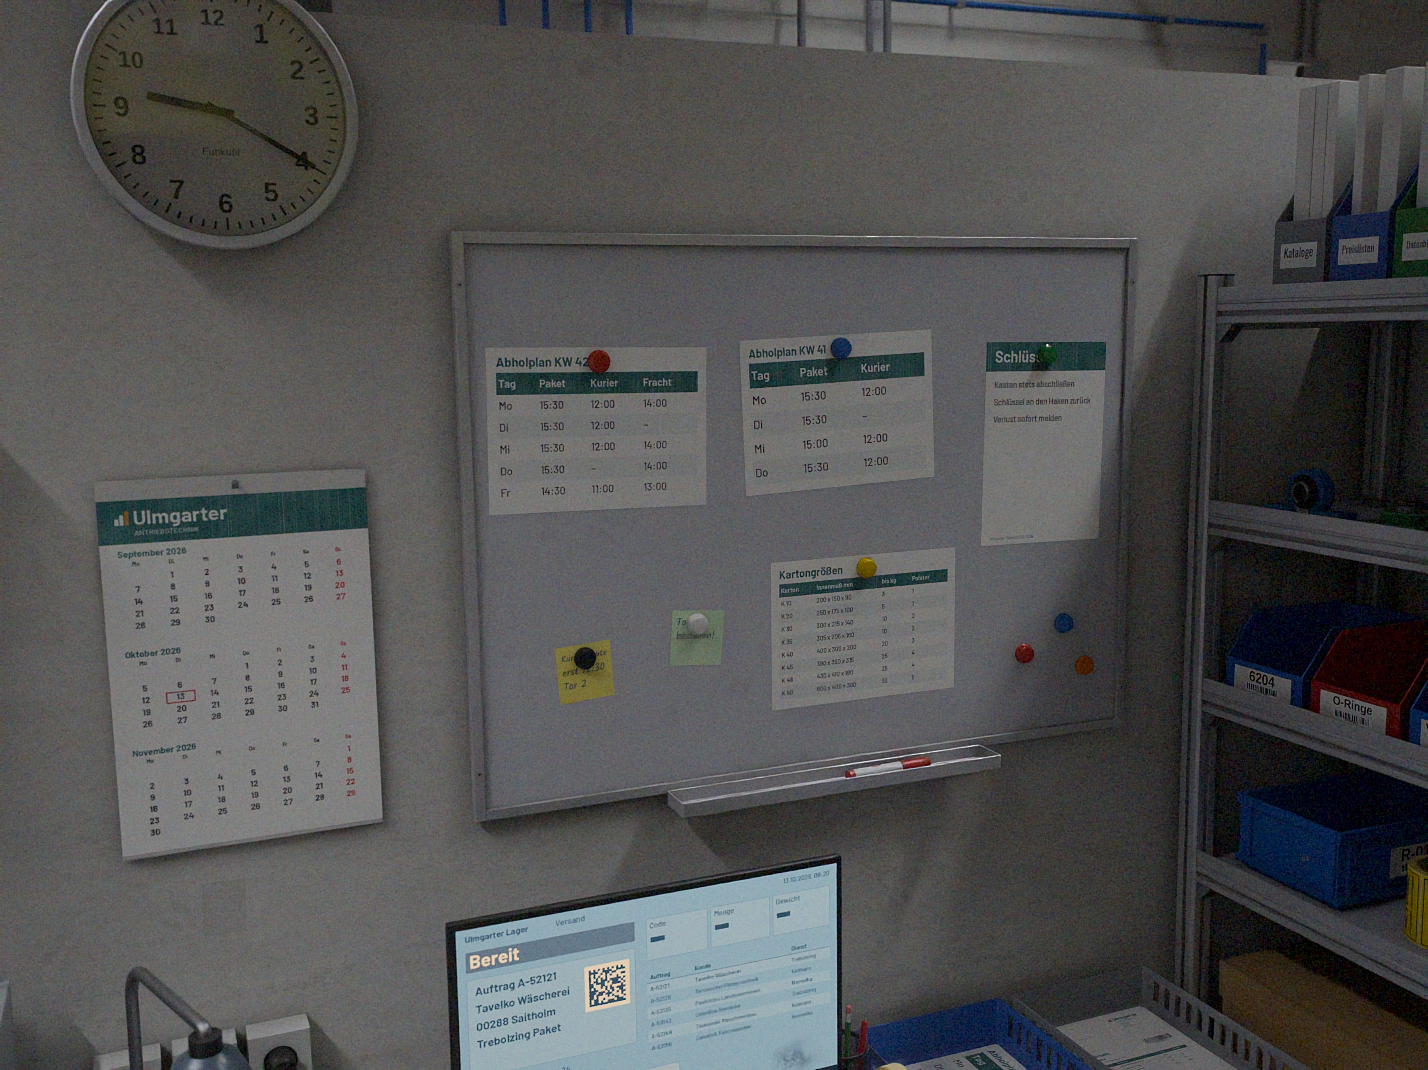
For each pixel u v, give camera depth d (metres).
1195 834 2.196
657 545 1.833
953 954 2.120
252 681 1.662
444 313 1.701
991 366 1.995
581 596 1.801
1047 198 2.011
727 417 1.848
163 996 1.432
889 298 1.918
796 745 1.952
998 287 1.982
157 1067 1.647
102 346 1.562
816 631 1.941
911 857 2.068
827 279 1.878
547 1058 1.644
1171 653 2.207
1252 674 2.097
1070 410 2.057
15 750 1.582
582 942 1.642
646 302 1.784
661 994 1.691
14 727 1.578
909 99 1.906
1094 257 2.038
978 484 2.012
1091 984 2.194
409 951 1.789
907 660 2.004
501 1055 1.621
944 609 2.017
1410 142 1.883
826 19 4.645
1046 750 2.138
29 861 1.603
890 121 1.899
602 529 1.801
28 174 1.513
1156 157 2.074
